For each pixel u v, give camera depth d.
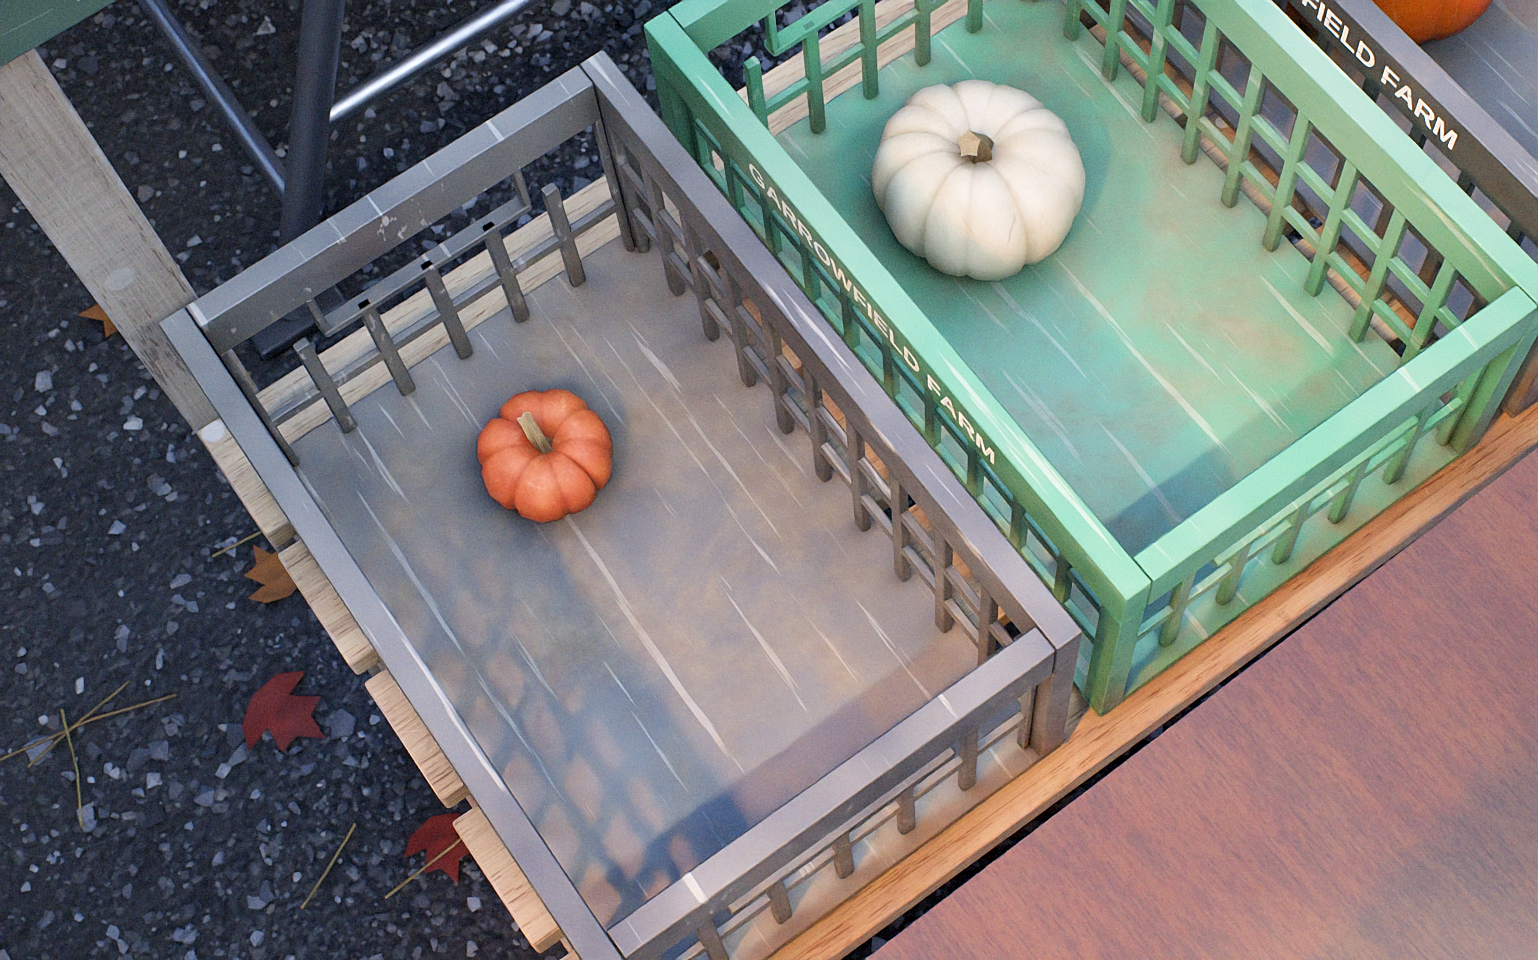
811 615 1.053
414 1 1.855
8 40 0.818
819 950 1.001
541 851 0.854
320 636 1.622
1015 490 0.928
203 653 1.622
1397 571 0.832
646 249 1.139
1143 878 0.790
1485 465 1.079
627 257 1.141
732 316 1.037
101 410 1.711
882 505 1.101
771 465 1.087
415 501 1.091
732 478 1.086
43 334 1.737
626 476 1.090
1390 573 0.832
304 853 1.555
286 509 0.921
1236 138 1.077
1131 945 0.780
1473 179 0.981
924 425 1.041
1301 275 1.113
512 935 1.521
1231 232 1.126
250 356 1.723
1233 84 1.162
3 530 1.674
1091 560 0.891
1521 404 1.064
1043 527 0.924
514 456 1.053
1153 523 1.062
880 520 1.022
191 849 1.561
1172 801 0.801
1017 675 0.872
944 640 1.044
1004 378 1.099
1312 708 0.812
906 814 0.974
